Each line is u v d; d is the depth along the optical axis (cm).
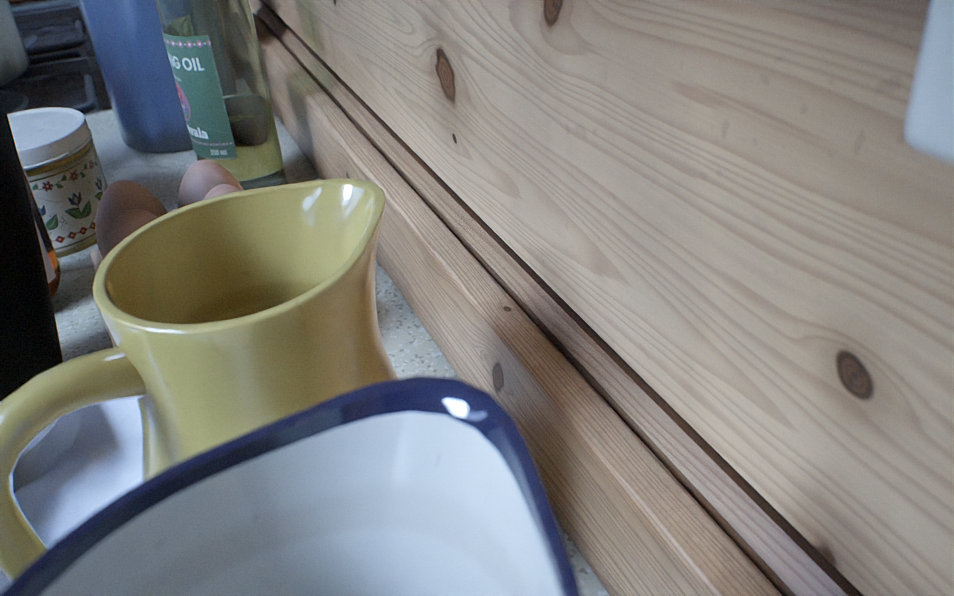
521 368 33.1
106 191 45.8
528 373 32.5
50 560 12.5
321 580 15.8
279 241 28.4
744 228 21.2
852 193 17.7
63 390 21.4
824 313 19.3
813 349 20.0
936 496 17.8
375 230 24.9
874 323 18.0
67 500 34.6
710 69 20.8
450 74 37.7
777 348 21.2
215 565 14.7
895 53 15.9
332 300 22.6
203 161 47.8
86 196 56.5
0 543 21.5
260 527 14.9
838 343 19.2
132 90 67.7
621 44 24.2
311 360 22.8
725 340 23.2
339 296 22.8
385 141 52.2
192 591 14.6
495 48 32.4
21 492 34.7
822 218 18.6
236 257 28.4
